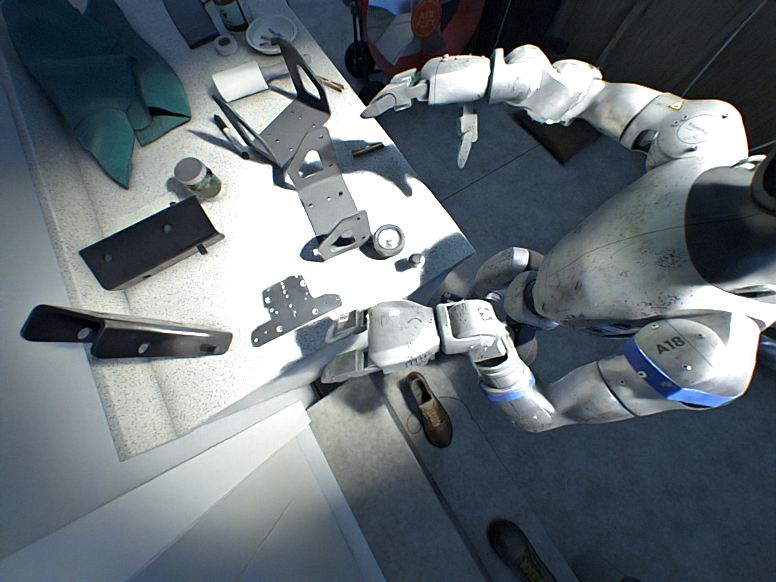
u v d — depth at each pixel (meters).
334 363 0.328
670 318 0.282
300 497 0.741
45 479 0.282
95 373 0.378
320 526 0.750
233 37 0.638
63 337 0.291
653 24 1.368
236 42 0.645
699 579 1.082
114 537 0.295
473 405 1.261
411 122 1.691
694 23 1.254
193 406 0.439
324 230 0.514
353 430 0.919
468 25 1.475
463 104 0.348
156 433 0.398
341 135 0.576
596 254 0.355
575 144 1.534
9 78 0.525
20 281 0.363
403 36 1.464
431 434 1.009
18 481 0.264
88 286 0.430
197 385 0.448
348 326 0.334
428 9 1.292
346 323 0.339
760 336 1.214
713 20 1.203
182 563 0.397
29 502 0.263
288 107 0.593
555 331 1.345
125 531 0.307
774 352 1.181
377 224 0.521
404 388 1.115
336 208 0.526
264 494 0.624
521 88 0.309
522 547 0.911
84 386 0.363
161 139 0.579
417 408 1.095
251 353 0.460
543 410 0.341
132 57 0.577
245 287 0.491
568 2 1.557
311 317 0.469
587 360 1.307
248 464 0.541
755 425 1.224
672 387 0.251
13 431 0.280
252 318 0.476
